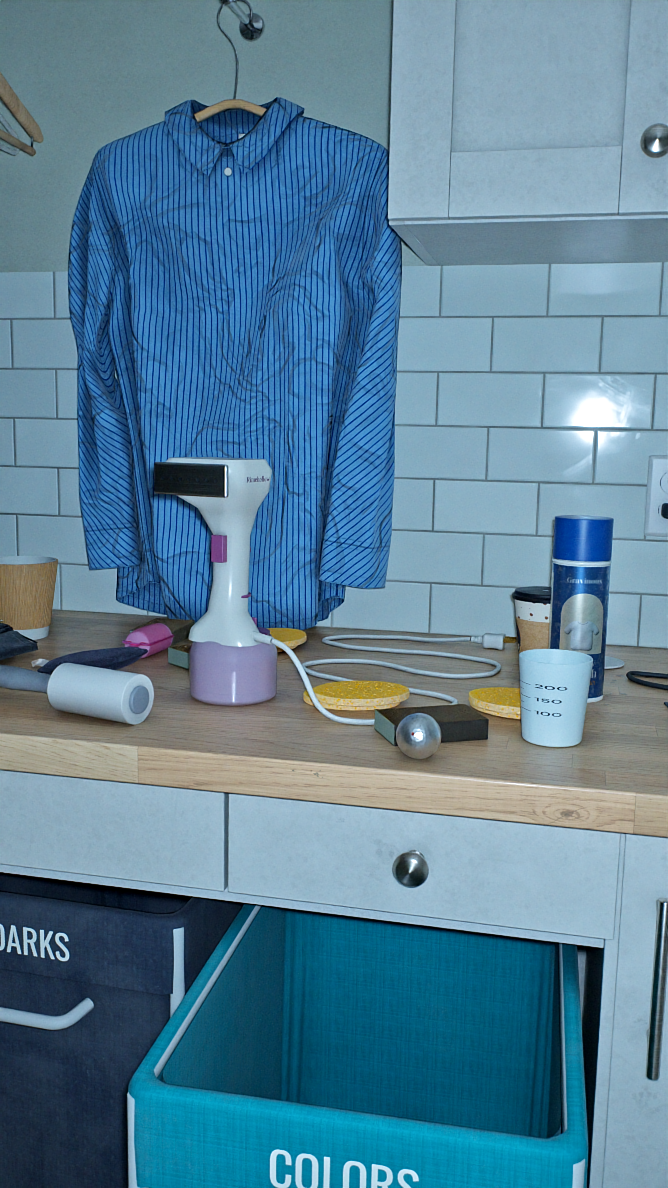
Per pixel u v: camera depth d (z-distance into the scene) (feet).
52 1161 3.898
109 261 4.950
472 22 3.764
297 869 3.358
